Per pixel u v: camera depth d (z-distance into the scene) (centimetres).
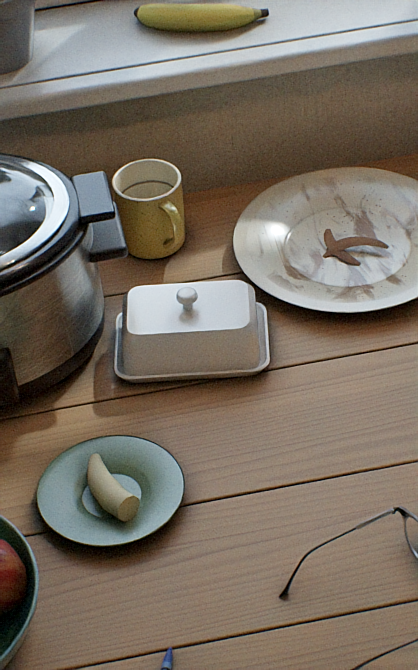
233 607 145.1
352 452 158.5
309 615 143.9
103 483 153.2
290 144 196.1
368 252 180.6
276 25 187.8
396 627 142.2
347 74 190.5
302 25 187.4
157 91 182.7
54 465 157.7
